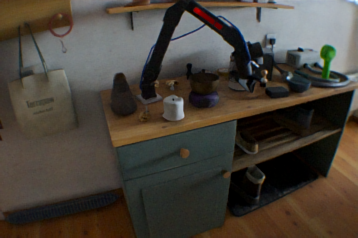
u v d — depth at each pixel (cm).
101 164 139.7
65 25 97.6
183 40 123.4
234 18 127.3
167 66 127.0
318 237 114.9
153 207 99.4
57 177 132.7
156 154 87.5
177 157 91.7
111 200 144.3
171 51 123.9
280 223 127.9
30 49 97.5
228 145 98.6
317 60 139.4
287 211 135.1
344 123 133.8
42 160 124.4
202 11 83.8
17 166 119.8
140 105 100.6
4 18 84.8
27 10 87.7
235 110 93.8
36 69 97.5
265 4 111.0
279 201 142.9
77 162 133.3
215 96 94.8
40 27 93.5
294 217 130.3
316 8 143.7
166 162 90.9
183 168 95.4
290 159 177.9
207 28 124.8
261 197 147.1
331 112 142.9
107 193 147.2
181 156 88.4
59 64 106.2
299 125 131.6
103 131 130.7
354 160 169.0
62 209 134.4
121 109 92.2
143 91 101.9
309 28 149.3
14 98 96.0
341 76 127.4
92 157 135.4
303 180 156.0
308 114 125.2
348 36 168.4
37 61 101.3
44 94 100.5
